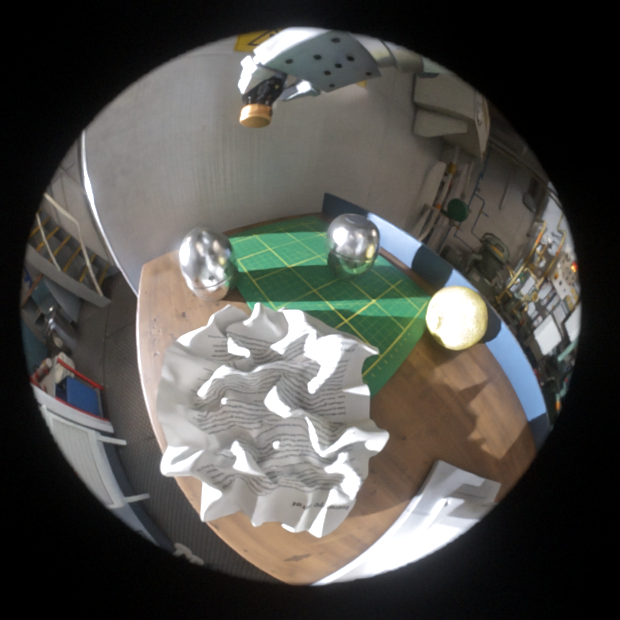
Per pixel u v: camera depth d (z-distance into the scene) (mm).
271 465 76
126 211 157
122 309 1065
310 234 280
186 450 70
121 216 155
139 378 755
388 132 297
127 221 169
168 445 70
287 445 91
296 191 347
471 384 125
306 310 174
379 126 272
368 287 206
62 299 566
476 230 1371
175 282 188
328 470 72
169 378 100
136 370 782
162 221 221
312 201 392
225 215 297
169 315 156
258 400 116
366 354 122
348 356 112
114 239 167
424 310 191
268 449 88
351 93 167
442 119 179
